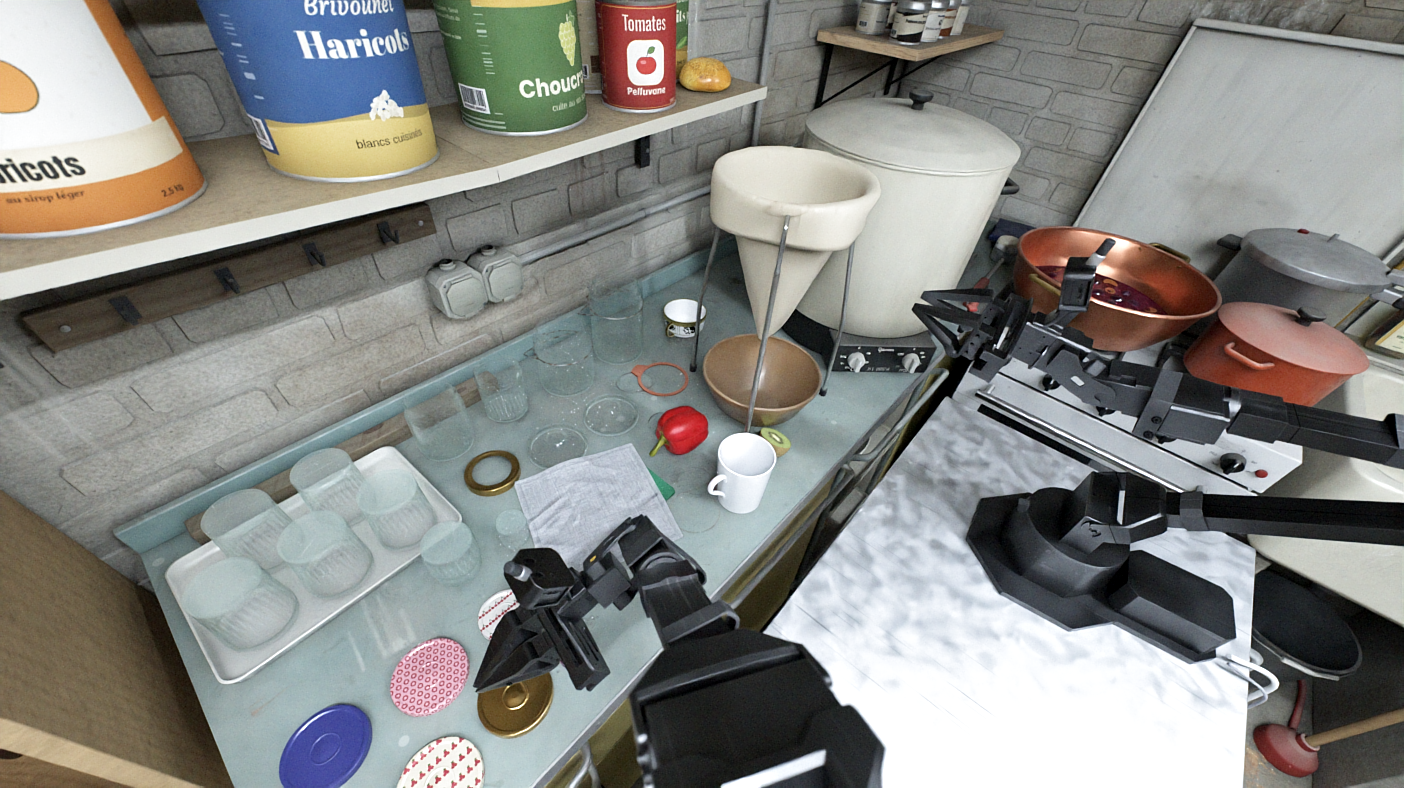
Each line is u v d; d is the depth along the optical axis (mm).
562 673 623
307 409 796
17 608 470
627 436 905
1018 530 707
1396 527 484
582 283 1091
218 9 397
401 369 880
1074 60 1379
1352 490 968
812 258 692
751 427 939
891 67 1584
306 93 433
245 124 584
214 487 724
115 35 368
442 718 582
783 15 1131
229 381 697
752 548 761
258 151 521
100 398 608
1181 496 601
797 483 853
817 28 1238
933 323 617
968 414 951
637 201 1083
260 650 619
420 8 646
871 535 751
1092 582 666
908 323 1015
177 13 505
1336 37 1069
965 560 731
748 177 746
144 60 507
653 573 429
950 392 2062
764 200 610
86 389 597
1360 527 497
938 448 884
